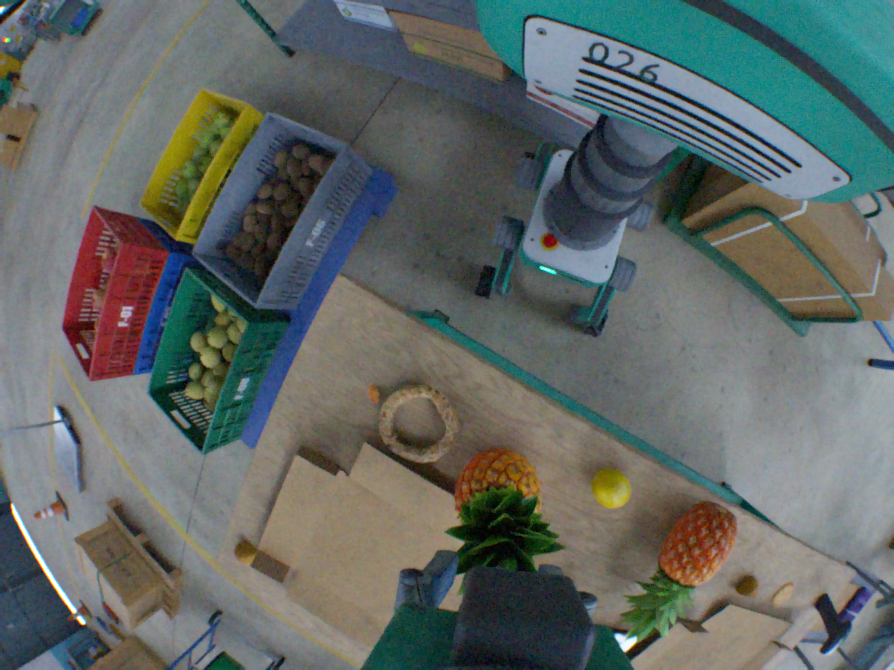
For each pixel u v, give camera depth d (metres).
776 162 0.210
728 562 0.452
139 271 0.967
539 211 0.865
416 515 0.511
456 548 0.506
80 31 1.755
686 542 0.390
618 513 0.481
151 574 1.387
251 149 1.012
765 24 0.105
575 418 0.491
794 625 0.411
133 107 1.561
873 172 0.137
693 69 0.176
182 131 1.077
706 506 0.411
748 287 1.137
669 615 0.379
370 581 0.525
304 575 0.540
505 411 0.501
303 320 1.217
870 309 0.635
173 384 1.191
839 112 0.120
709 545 0.364
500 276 1.008
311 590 0.533
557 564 0.491
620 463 0.481
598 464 0.485
